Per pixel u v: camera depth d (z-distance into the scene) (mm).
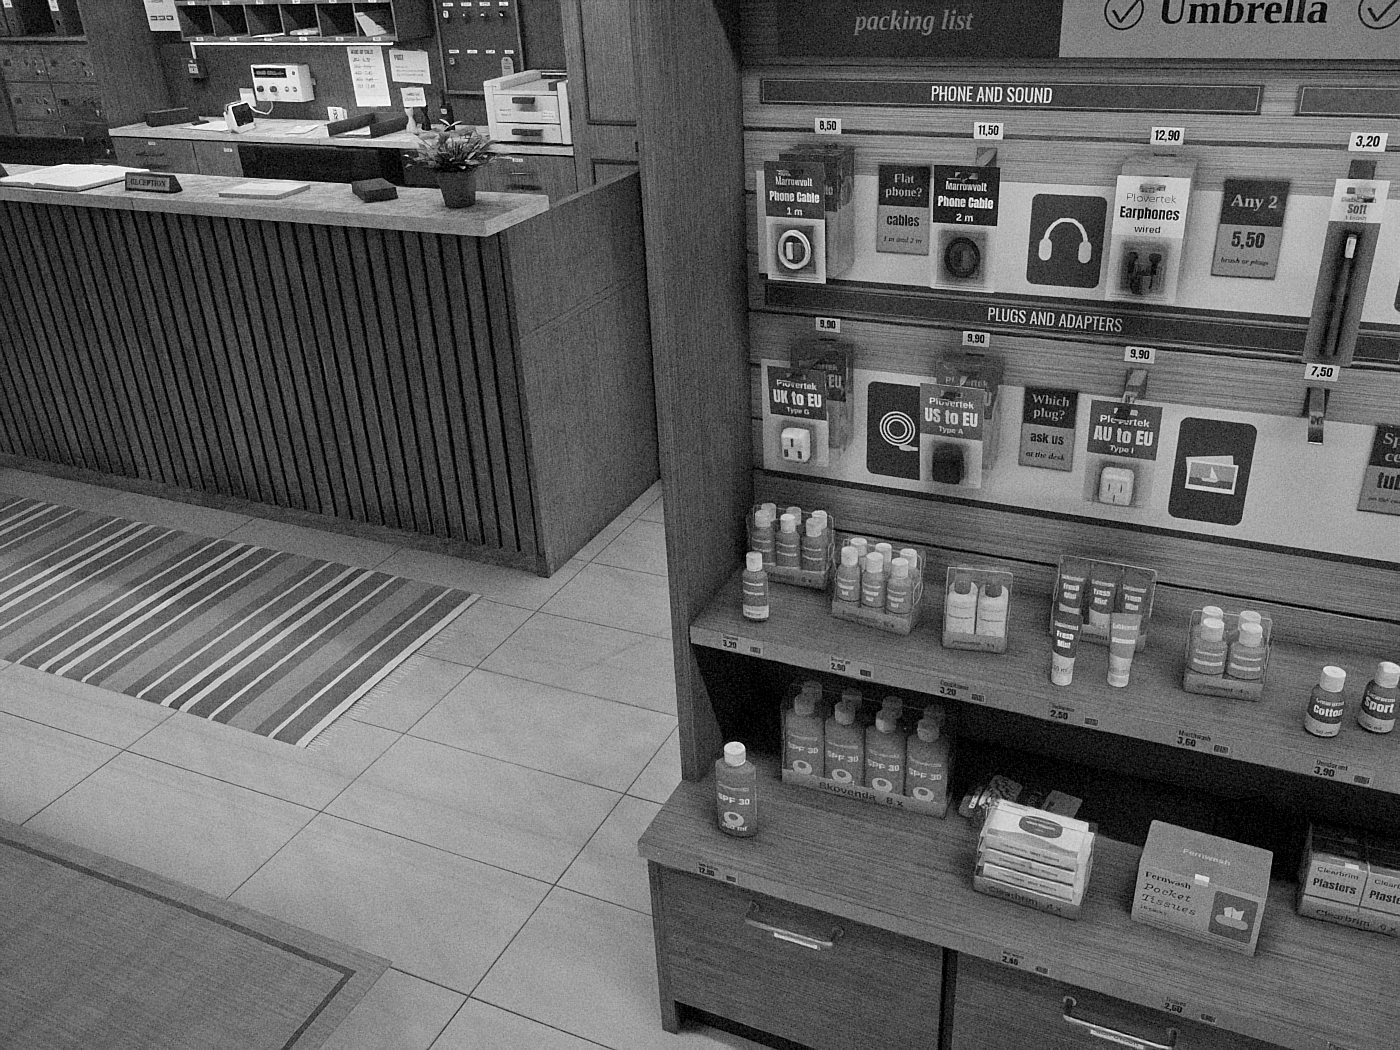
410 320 3390
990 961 1764
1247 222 1585
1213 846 1727
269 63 6052
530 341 3368
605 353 3768
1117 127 1602
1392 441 1628
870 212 1793
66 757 2981
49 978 2348
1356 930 1720
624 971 2307
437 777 2848
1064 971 1694
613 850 2603
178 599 3643
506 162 5254
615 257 3731
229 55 6156
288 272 3501
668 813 2005
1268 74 1504
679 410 1770
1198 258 1631
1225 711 1670
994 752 2108
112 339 3964
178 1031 2221
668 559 1881
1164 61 1546
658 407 1764
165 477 4144
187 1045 2193
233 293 3630
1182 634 1844
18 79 6303
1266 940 1711
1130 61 1562
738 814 1923
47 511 4235
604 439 3850
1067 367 1772
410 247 3278
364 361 3529
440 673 3237
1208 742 1635
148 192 3617
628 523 3969
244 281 3589
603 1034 2180
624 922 2418
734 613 1955
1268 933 1722
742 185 1850
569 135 5102
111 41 6078
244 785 2854
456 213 3184
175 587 3710
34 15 6256
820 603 1971
